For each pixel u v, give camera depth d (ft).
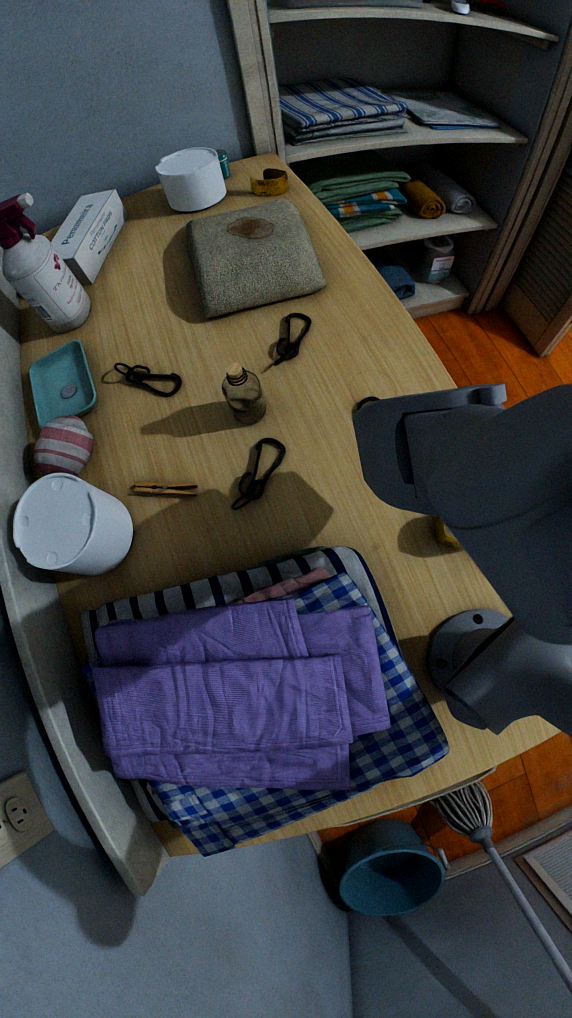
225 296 1.663
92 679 1.191
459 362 4.840
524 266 4.096
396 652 1.125
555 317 4.079
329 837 3.630
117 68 1.239
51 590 1.475
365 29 1.871
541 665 0.875
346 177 2.853
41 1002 0.342
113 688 1.044
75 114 1.435
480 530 0.365
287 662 1.060
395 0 1.309
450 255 4.603
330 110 2.120
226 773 1.044
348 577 1.194
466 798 3.345
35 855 0.789
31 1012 0.287
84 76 1.211
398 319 1.694
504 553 0.362
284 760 1.036
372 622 1.115
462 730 1.286
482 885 2.763
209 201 1.928
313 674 1.052
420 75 2.437
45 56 0.980
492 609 1.384
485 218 3.466
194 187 1.797
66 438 1.479
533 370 4.748
